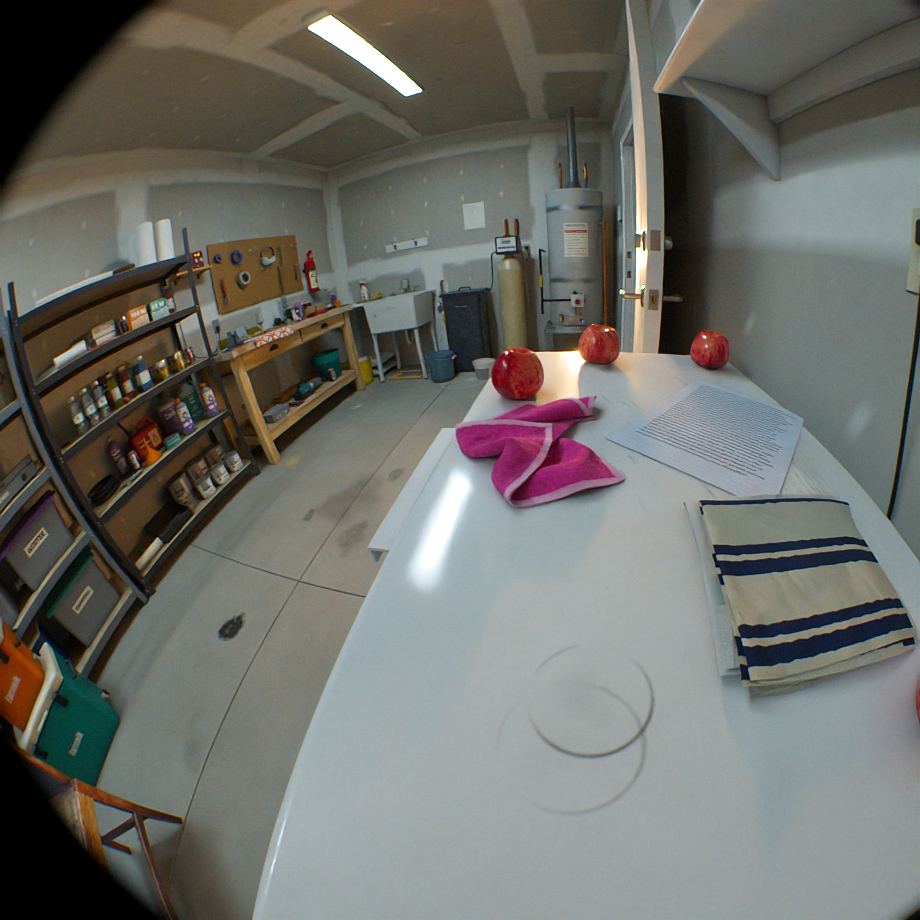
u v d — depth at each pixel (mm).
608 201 2611
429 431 2266
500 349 3593
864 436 336
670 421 433
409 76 1100
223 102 568
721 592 200
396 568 246
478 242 2949
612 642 189
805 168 317
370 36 613
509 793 112
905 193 152
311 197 2336
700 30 167
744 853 61
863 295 297
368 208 2724
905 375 246
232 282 1733
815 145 266
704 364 618
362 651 182
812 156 287
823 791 74
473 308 2955
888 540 212
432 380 3196
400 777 115
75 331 529
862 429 339
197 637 821
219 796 333
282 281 2271
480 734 141
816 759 93
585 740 137
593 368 631
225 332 1800
